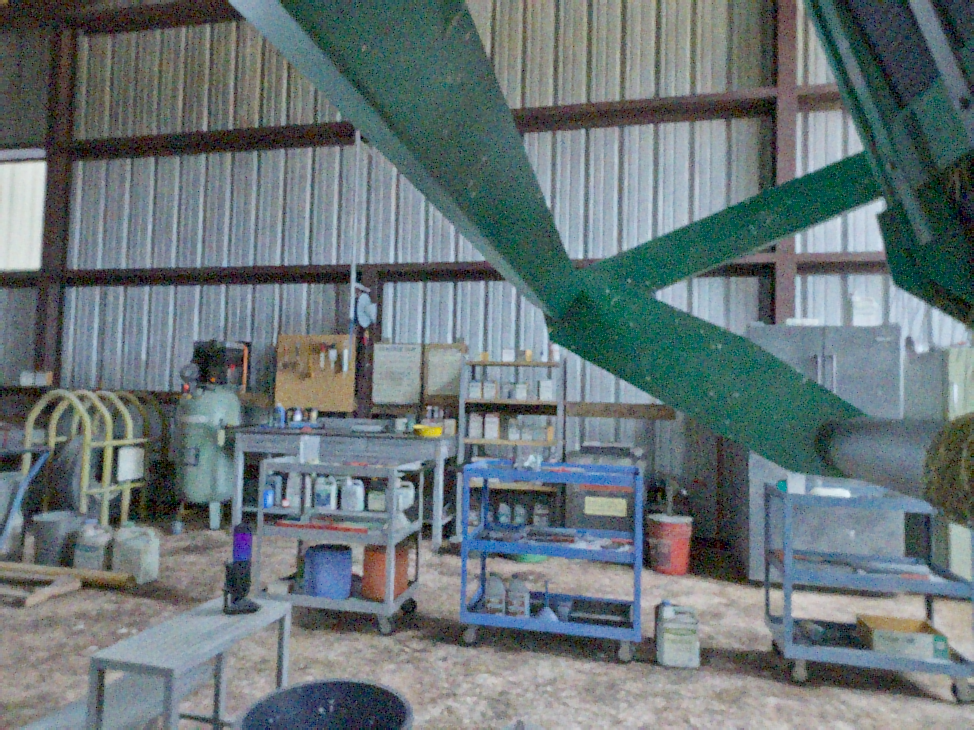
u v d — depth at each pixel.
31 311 7.149
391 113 0.354
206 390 5.777
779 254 5.282
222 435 5.740
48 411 6.966
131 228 6.922
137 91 6.998
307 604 3.323
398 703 1.987
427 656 3.038
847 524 4.183
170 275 6.621
